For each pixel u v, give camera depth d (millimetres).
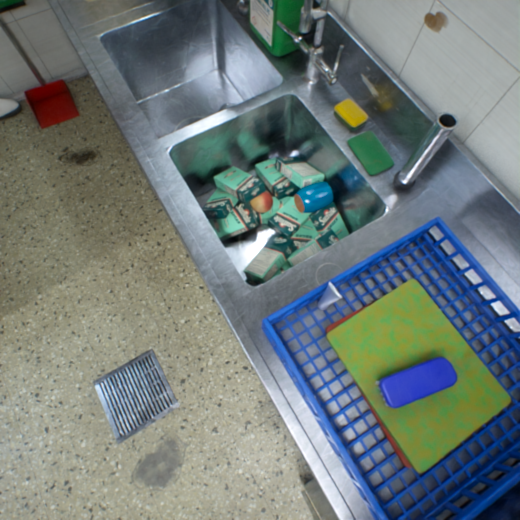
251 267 1102
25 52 1979
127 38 1214
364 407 761
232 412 1543
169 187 951
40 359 1612
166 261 1791
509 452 711
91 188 1939
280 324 822
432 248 880
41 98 2144
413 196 951
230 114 1044
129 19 1184
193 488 1439
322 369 776
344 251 891
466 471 710
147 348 1636
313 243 1107
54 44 2023
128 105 1051
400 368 750
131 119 1032
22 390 1564
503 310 841
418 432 706
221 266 872
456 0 693
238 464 1472
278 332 804
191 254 874
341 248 893
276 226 1139
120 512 1407
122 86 1077
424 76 841
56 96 2165
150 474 1454
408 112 906
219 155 1153
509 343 802
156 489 1436
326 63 1014
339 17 981
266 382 769
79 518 1398
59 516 1399
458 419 716
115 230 1849
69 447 1486
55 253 1799
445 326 784
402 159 994
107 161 2003
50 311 1692
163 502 1421
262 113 1093
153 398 1558
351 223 1151
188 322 1681
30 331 1657
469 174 833
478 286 805
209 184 1260
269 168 1266
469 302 847
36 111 2120
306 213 1160
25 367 1599
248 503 1423
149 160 974
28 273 1759
